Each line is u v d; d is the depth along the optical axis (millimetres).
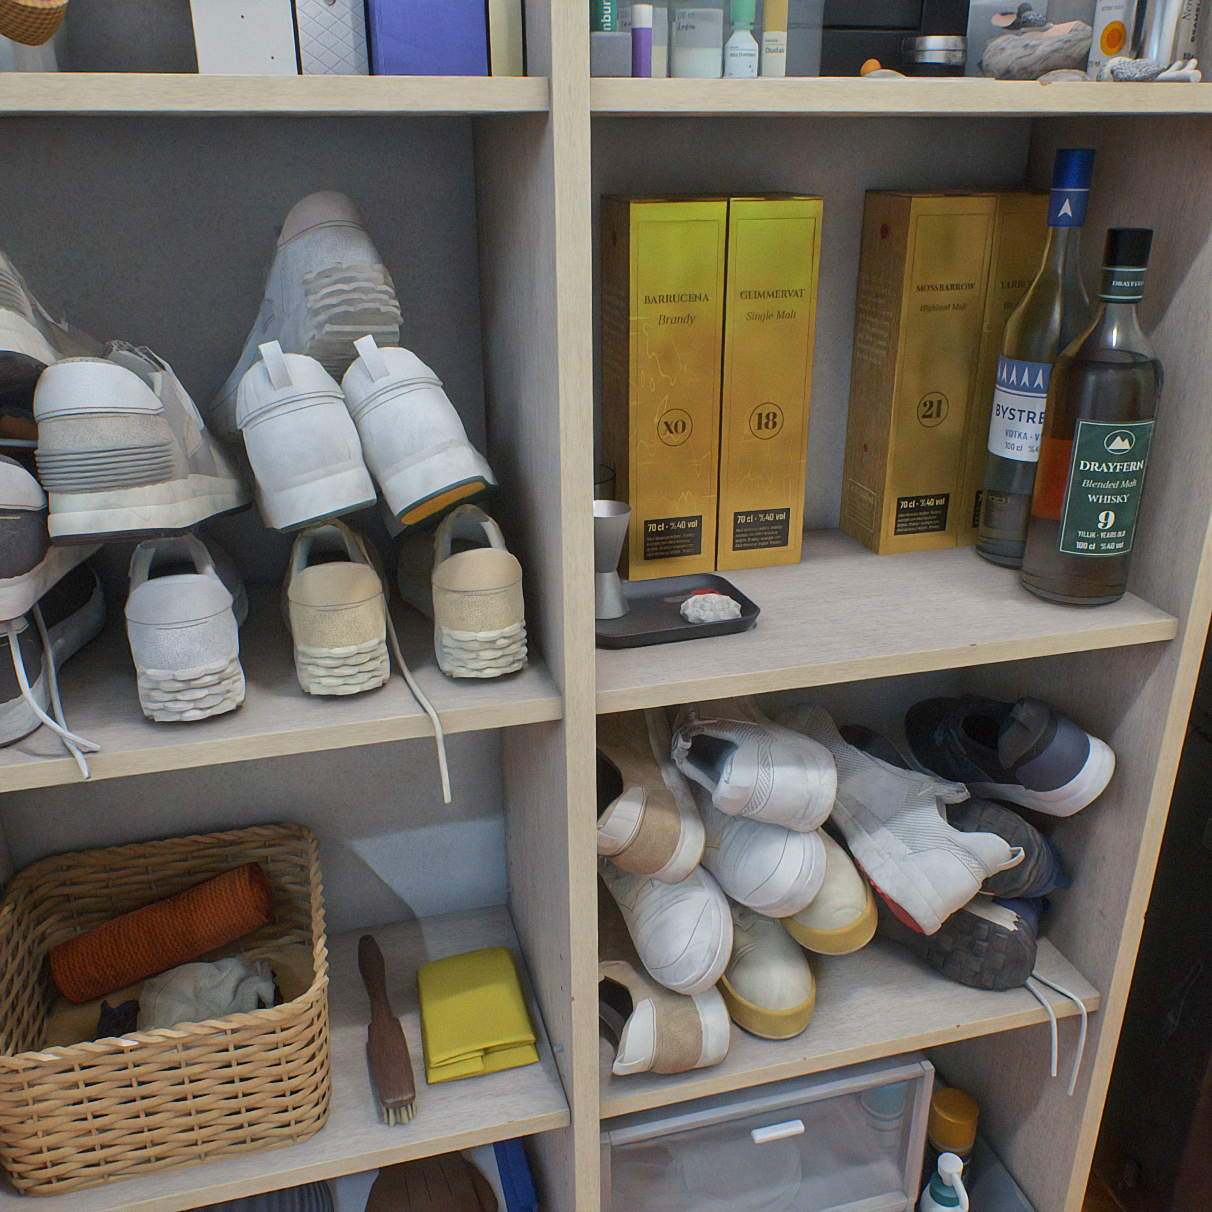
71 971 1022
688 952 955
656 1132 1036
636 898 1004
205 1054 872
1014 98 739
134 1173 904
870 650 888
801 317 975
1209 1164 1244
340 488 710
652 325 943
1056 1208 1207
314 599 780
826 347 1088
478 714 804
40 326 707
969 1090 1358
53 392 654
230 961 1068
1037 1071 1215
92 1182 897
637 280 926
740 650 889
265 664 868
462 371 1005
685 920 970
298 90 630
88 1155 882
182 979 1034
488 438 1020
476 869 1205
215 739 761
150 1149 896
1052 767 997
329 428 707
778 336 977
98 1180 898
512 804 1117
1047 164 1043
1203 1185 1257
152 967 1044
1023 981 1080
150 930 1035
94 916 1084
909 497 1071
